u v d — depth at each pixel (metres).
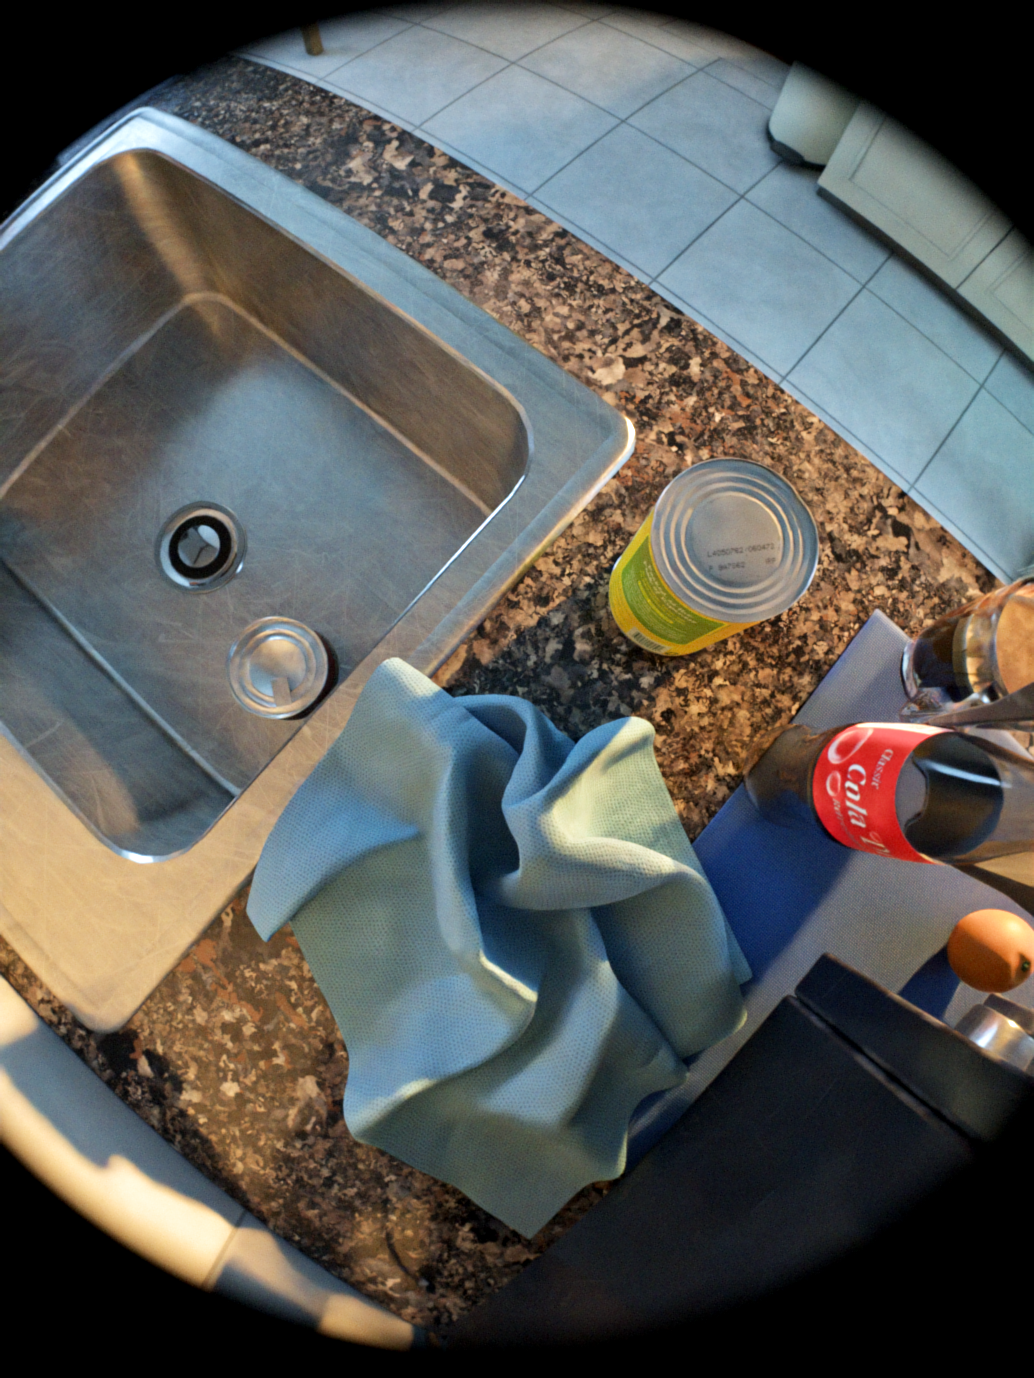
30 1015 0.322
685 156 1.422
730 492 0.259
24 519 0.536
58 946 0.329
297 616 0.527
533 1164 0.318
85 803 0.351
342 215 0.381
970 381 1.355
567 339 0.375
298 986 0.330
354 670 0.348
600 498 0.363
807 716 0.346
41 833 0.336
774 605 0.253
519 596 0.356
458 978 0.323
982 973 0.291
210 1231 0.283
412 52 1.469
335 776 0.339
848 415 1.339
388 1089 0.295
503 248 0.383
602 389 0.371
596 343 0.375
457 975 0.323
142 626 0.525
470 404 0.410
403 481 0.541
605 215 1.396
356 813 0.334
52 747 0.369
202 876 0.334
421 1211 0.315
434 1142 0.318
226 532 0.534
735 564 0.255
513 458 0.420
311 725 0.344
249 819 0.338
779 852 0.338
